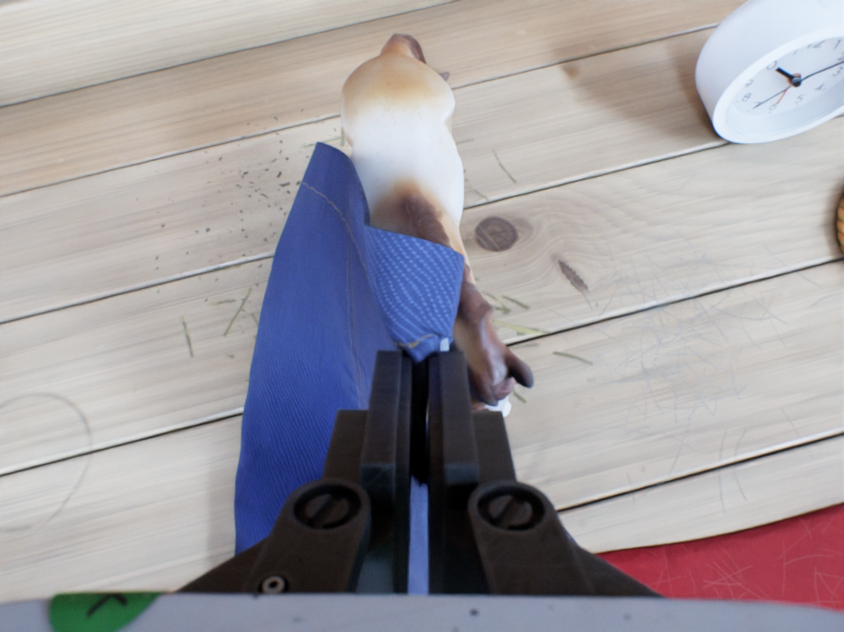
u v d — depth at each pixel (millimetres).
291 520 85
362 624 53
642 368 343
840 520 308
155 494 332
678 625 53
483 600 55
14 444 346
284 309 322
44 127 429
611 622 53
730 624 54
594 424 333
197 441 341
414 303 128
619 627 53
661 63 421
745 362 342
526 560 79
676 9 438
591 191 387
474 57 432
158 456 339
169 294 376
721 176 386
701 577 302
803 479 317
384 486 94
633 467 324
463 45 436
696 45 426
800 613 55
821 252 364
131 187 406
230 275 378
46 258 390
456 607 55
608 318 358
